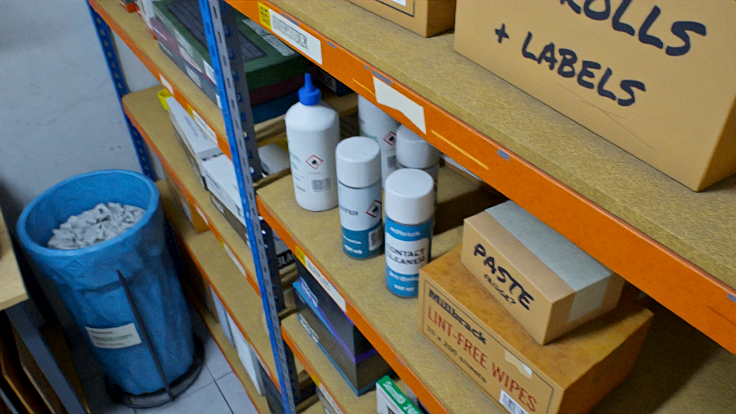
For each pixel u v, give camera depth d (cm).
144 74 207.4
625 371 71.4
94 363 237.2
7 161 196.1
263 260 118.9
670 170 39.3
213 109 117.4
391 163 102.1
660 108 38.3
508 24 47.9
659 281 37.2
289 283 132.5
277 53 109.8
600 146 42.7
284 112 114.6
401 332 80.6
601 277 61.4
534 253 64.4
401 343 79.2
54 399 193.3
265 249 119.9
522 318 65.0
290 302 152.1
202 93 122.8
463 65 53.4
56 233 192.3
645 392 72.4
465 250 71.5
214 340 237.2
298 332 126.8
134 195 201.4
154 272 192.5
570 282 61.0
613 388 72.0
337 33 60.0
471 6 51.2
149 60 139.1
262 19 73.7
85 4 185.1
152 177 227.7
